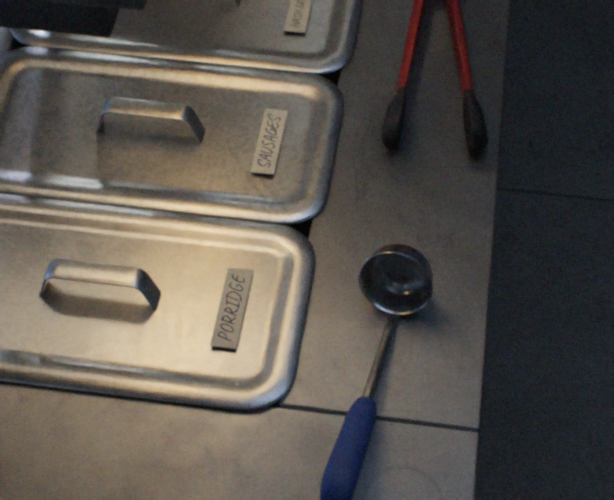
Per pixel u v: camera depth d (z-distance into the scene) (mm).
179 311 962
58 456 887
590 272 2107
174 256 995
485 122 1086
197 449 890
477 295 971
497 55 1137
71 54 1135
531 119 2327
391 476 875
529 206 2197
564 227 2167
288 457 885
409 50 1105
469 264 990
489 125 1083
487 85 1114
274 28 1159
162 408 911
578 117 2329
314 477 875
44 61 1129
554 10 2513
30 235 1009
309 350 941
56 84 1115
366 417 877
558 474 1874
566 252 2133
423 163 1057
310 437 895
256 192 1035
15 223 1017
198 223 1011
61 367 927
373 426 880
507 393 1961
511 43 2454
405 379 925
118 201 1026
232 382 922
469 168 1053
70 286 977
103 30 559
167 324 954
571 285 2090
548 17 2500
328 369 930
